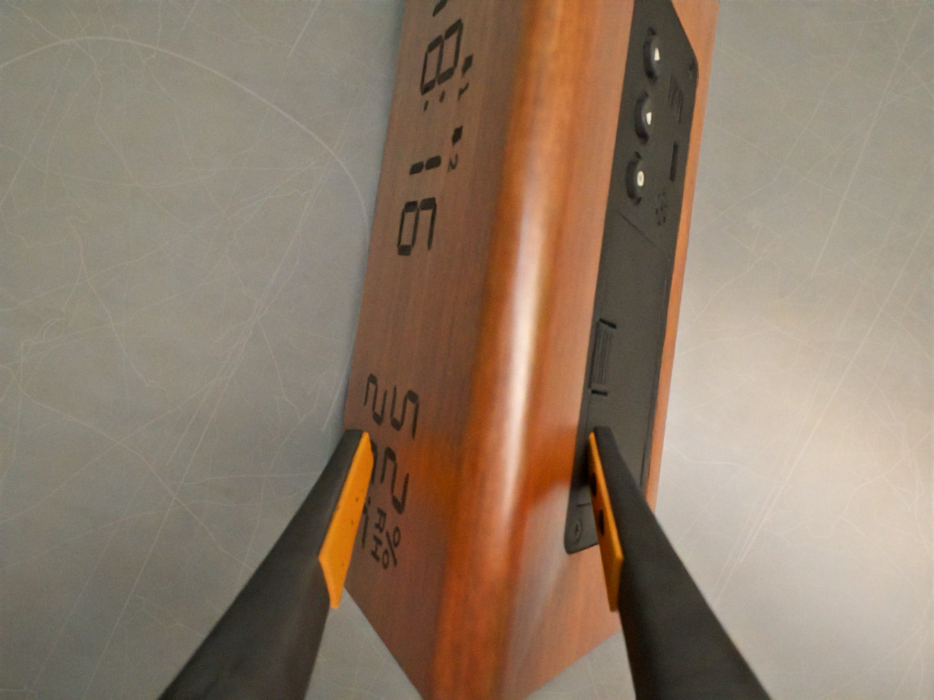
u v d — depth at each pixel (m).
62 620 0.166
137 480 0.167
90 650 0.165
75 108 0.176
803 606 0.152
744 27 0.162
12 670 0.166
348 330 0.165
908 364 0.153
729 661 0.068
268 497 0.164
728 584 0.153
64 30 0.177
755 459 0.155
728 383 0.156
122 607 0.165
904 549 0.151
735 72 0.162
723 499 0.155
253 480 0.164
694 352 0.158
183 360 0.168
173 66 0.174
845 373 0.154
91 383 0.170
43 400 0.171
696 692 0.065
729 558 0.154
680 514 0.155
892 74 0.158
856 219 0.157
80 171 0.174
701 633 0.071
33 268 0.173
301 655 0.079
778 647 0.151
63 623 0.166
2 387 0.172
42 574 0.167
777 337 0.156
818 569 0.152
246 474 0.165
